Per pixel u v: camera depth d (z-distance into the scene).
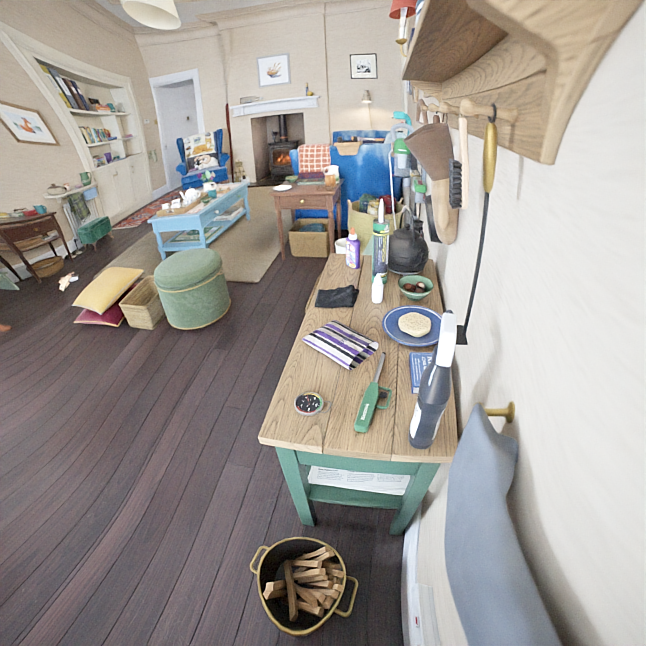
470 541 0.257
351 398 0.706
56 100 3.212
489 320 0.532
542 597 0.245
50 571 0.883
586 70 0.229
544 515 0.242
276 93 4.250
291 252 2.762
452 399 0.679
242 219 3.640
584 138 0.228
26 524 0.991
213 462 1.237
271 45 3.780
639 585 0.177
